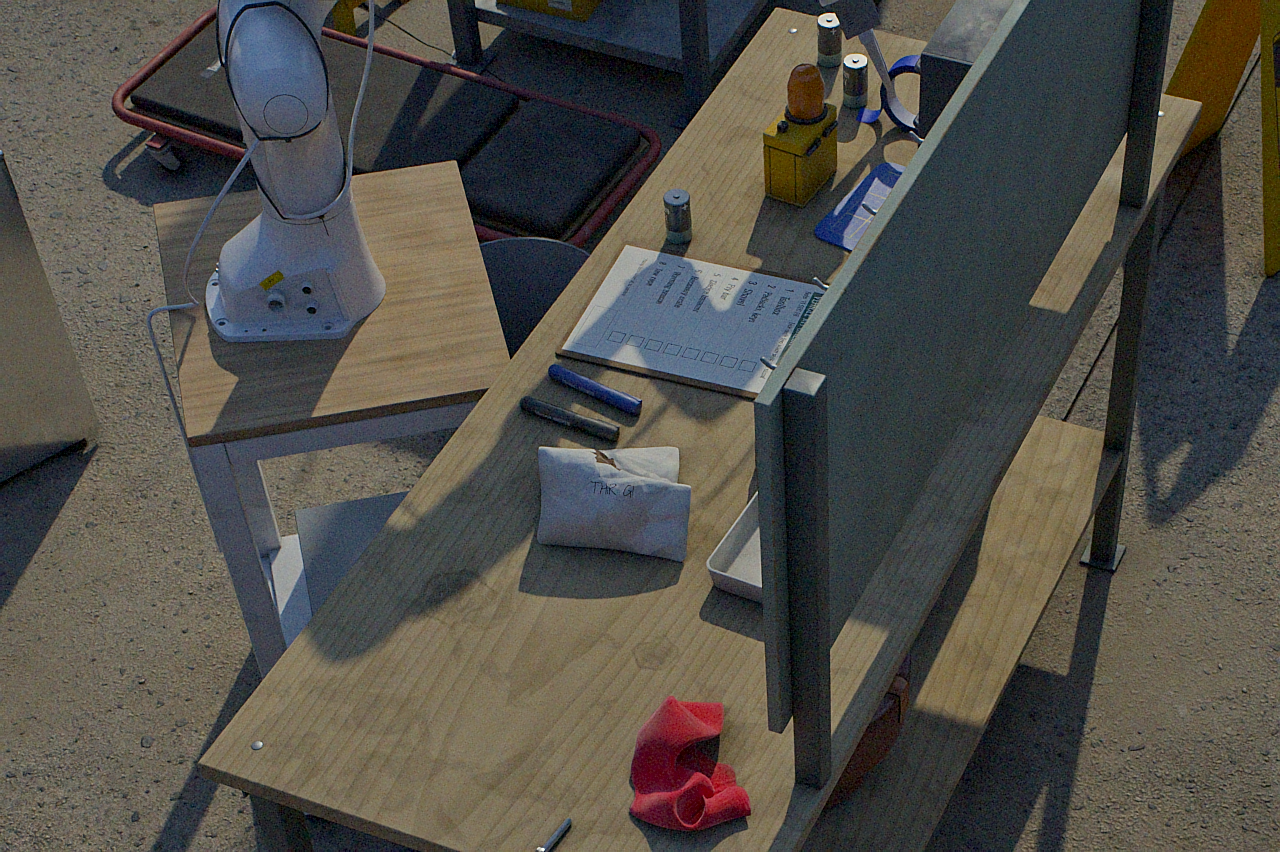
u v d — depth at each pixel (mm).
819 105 2872
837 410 2089
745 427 2673
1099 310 4042
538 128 4215
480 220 4107
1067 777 3373
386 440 3863
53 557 3697
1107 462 3446
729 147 3010
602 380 2729
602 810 2313
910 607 2485
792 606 2127
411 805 2322
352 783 2342
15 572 3677
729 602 2495
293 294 2849
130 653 3563
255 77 2571
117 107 4302
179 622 3604
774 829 2294
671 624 2476
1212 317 4022
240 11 2611
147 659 3555
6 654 3565
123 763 3423
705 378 2721
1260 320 4013
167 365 3988
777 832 2291
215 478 2818
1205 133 4310
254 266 2830
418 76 4335
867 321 2092
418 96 4296
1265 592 3603
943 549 2540
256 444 2795
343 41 4443
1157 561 3651
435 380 2823
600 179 4132
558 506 2518
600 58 4544
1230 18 3979
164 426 3891
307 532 3366
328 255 2822
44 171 4331
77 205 4267
